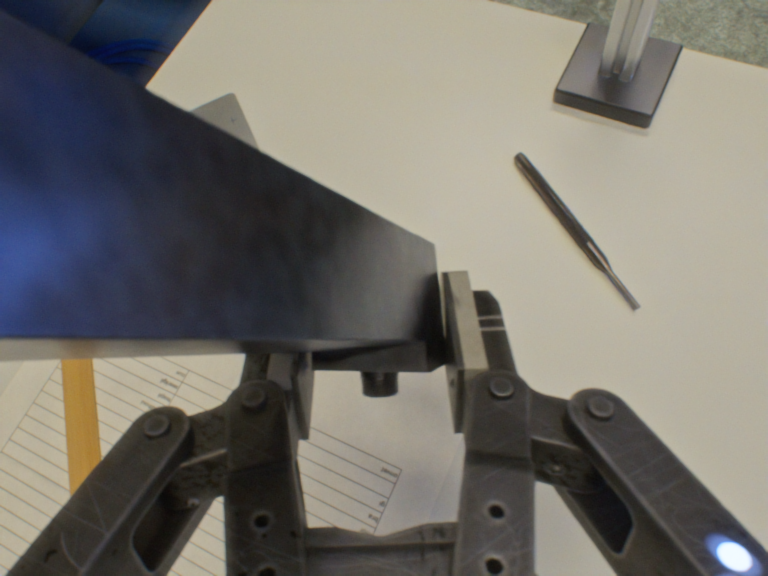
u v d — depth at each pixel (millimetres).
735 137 353
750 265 322
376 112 398
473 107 388
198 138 67
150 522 124
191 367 344
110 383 347
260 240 76
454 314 142
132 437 117
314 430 320
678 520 99
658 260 330
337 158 387
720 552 95
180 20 1122
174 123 63
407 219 363
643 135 363
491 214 356
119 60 1091
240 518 97
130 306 54
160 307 58
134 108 58
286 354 134
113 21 1147
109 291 52
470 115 386
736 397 297
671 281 325
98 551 99
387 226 122
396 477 305
